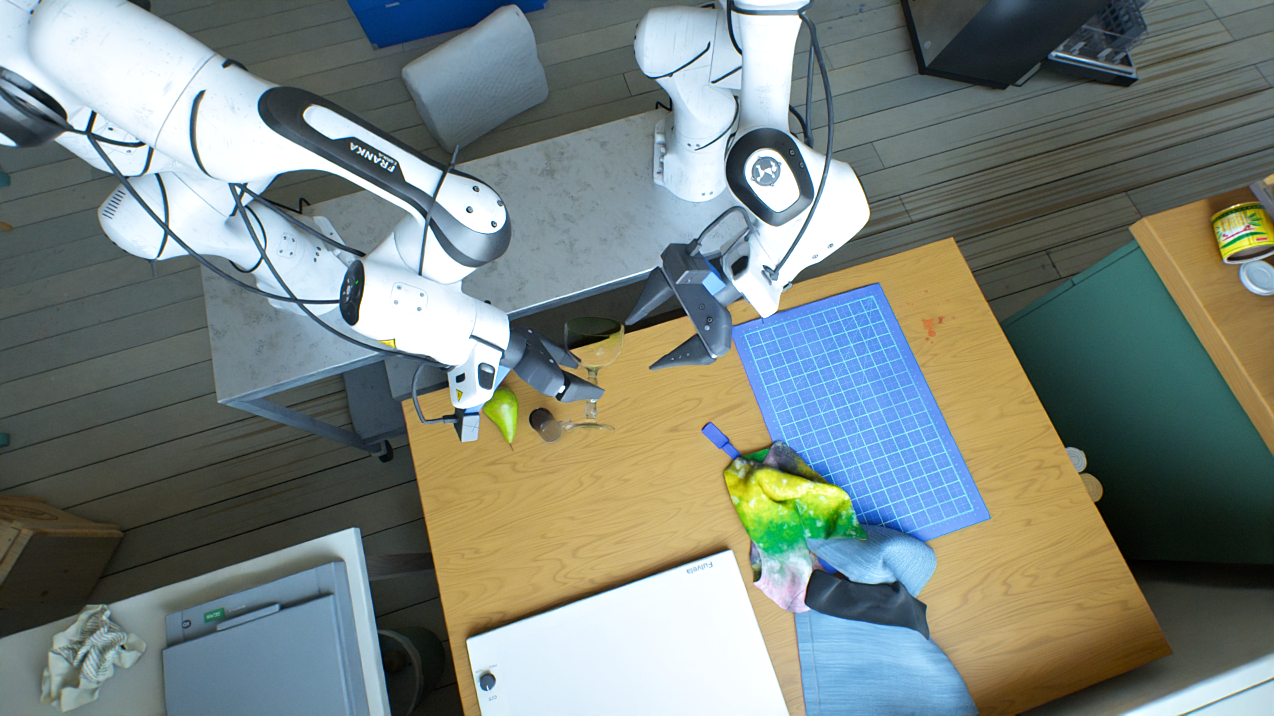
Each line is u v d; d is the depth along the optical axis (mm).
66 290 1996
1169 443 1175
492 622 918
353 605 1017
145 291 1996
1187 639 999
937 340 1060
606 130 1293
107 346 1936
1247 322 1008
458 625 917
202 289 1999
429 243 630
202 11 2361
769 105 738
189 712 910
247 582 1028
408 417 1015
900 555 912
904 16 2200
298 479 1810
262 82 556
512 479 984
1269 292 1023
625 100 2238
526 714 866
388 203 1236
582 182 1253
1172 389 1135
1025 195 2119
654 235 1215
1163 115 2225
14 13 505
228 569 1034
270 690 919
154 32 508
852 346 1053
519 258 1199
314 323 1155
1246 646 911
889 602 880
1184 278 1033
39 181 2123
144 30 503
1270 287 1023
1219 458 1086
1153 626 919
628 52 2307
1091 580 939
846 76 2275
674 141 1136
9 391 1890
